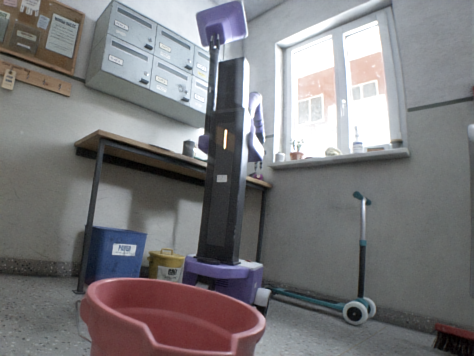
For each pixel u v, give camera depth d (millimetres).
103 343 362
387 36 1437
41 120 1541
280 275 1816
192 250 2057
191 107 1759
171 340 558
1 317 852
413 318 1080
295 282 1710
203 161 1763
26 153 1497
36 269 1491
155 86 1621
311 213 1703
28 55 1499
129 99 1779
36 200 1516
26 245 1482
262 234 1963
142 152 1467
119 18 1516
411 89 1242
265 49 2229
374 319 1242
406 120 1341
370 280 1315
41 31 1537
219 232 1185
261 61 2254
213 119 1295
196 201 2089
